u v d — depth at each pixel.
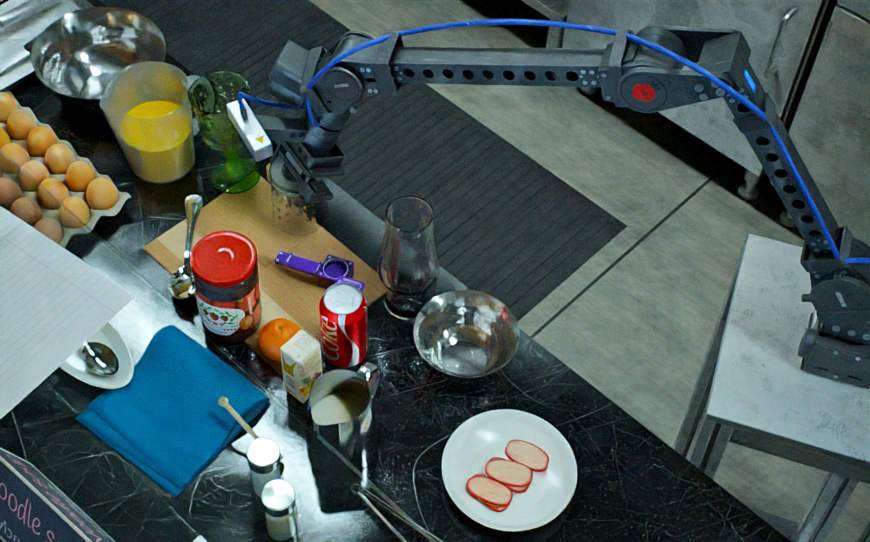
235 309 1.679
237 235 1.679
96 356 1.726
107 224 1.878
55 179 1.856
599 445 1.671
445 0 3.555
